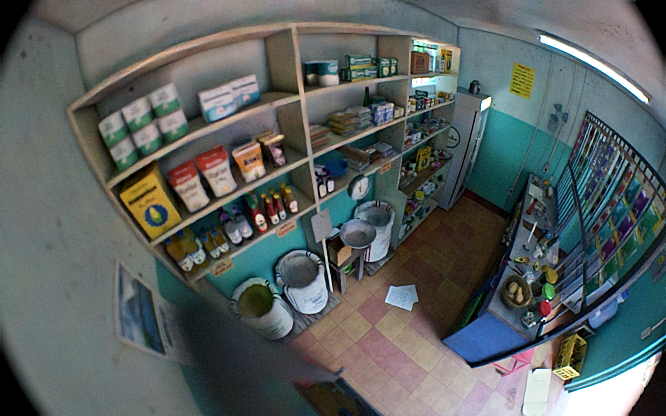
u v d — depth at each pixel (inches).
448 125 84.08
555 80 45.28
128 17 12.28
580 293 42.59
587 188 31.88
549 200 61.87
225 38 20.18
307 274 64.65
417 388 49.51
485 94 78.48
